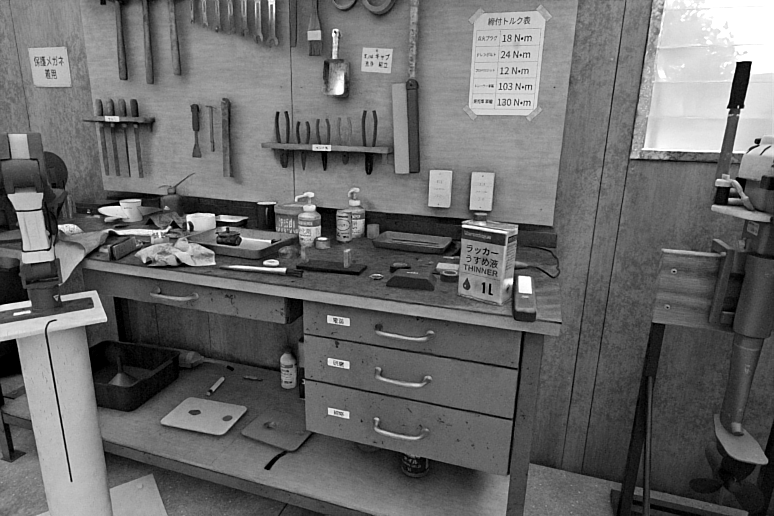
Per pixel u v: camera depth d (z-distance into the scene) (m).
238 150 1.844
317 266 1.294
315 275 1.257
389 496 1.369
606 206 1.530
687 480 1.659
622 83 1.435
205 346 2.192
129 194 2.117
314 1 1.586
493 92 1.510
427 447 1.206
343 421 1.267
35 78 2.120
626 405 1.662
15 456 1.798
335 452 1.546
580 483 1.733
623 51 1.415
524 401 1.094
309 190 1.792
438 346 1.129
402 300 1.095
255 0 1.656
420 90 1.579
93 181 2.163
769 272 1.101
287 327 2.026
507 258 1.051
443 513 1.314
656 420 1.643
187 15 1.774
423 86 1.573
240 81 1.772
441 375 1.145
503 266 1.049
